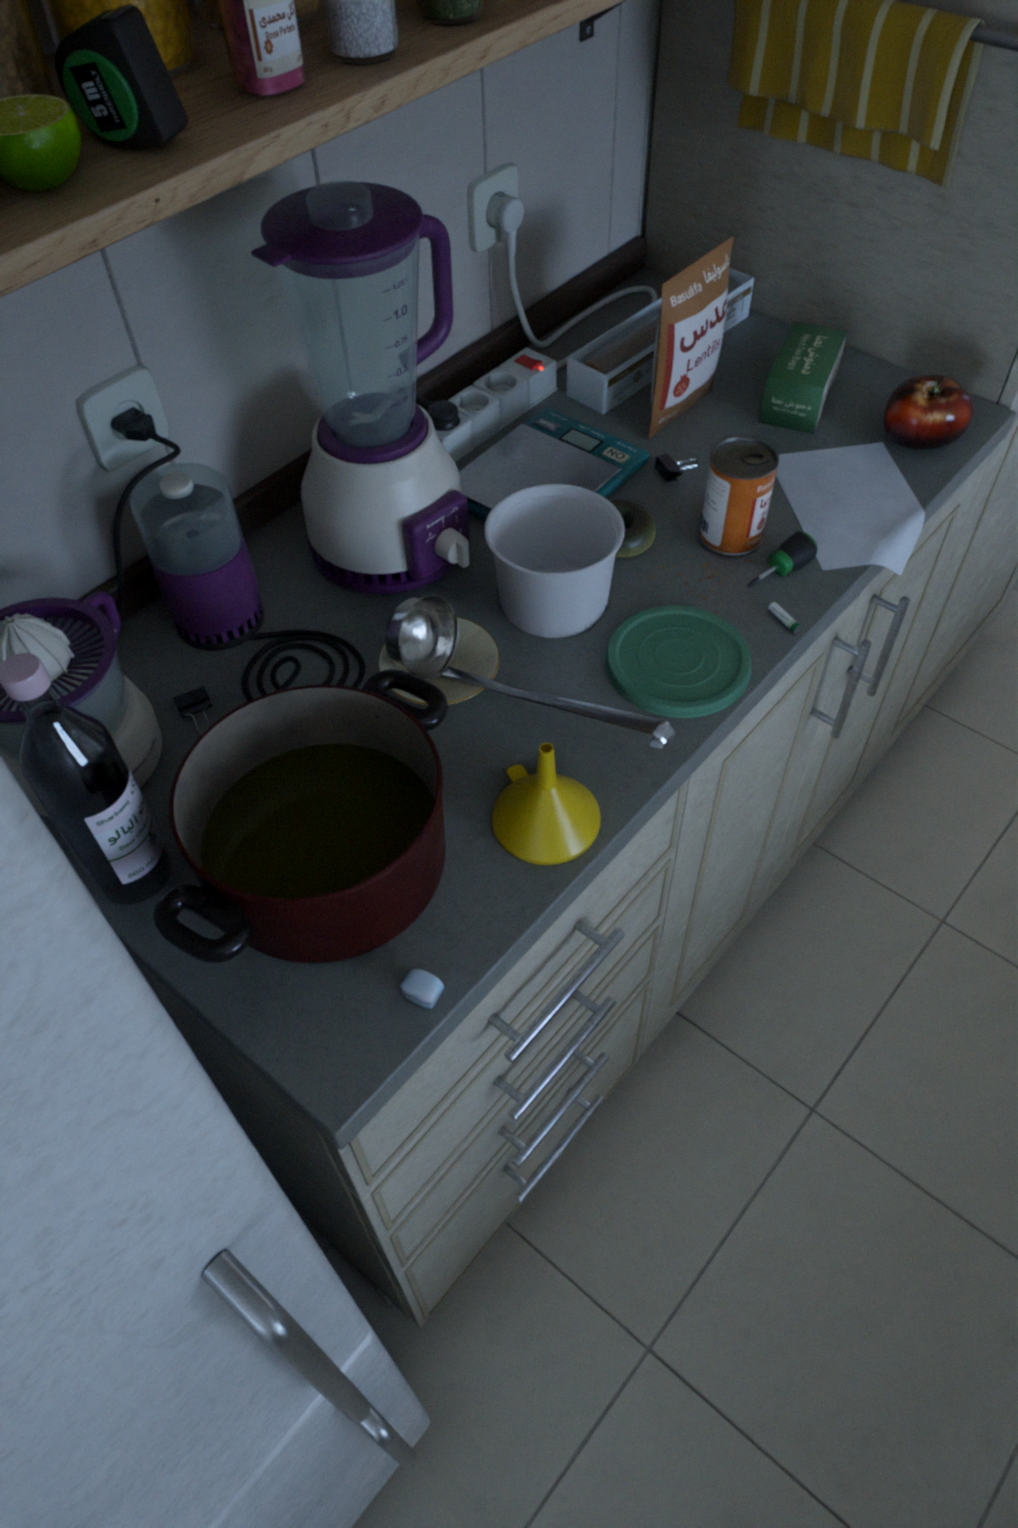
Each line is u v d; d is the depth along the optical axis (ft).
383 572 3.731
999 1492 4.634
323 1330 2.567
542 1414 4.846
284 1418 2.698
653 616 3.719
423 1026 2.845
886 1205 5.366
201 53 2.701
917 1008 6.005
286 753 3.256
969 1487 4.647
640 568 3.918
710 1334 5.030
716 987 6.108
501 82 3.967
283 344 3.801
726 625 3.675
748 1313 5.081
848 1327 5.036
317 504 3.642
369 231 2.988
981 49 3.691
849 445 4.339
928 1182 5.430
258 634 3.722
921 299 4.436
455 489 3.728
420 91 2.665
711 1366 4.949
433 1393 4.905
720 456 3.753
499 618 3.774
